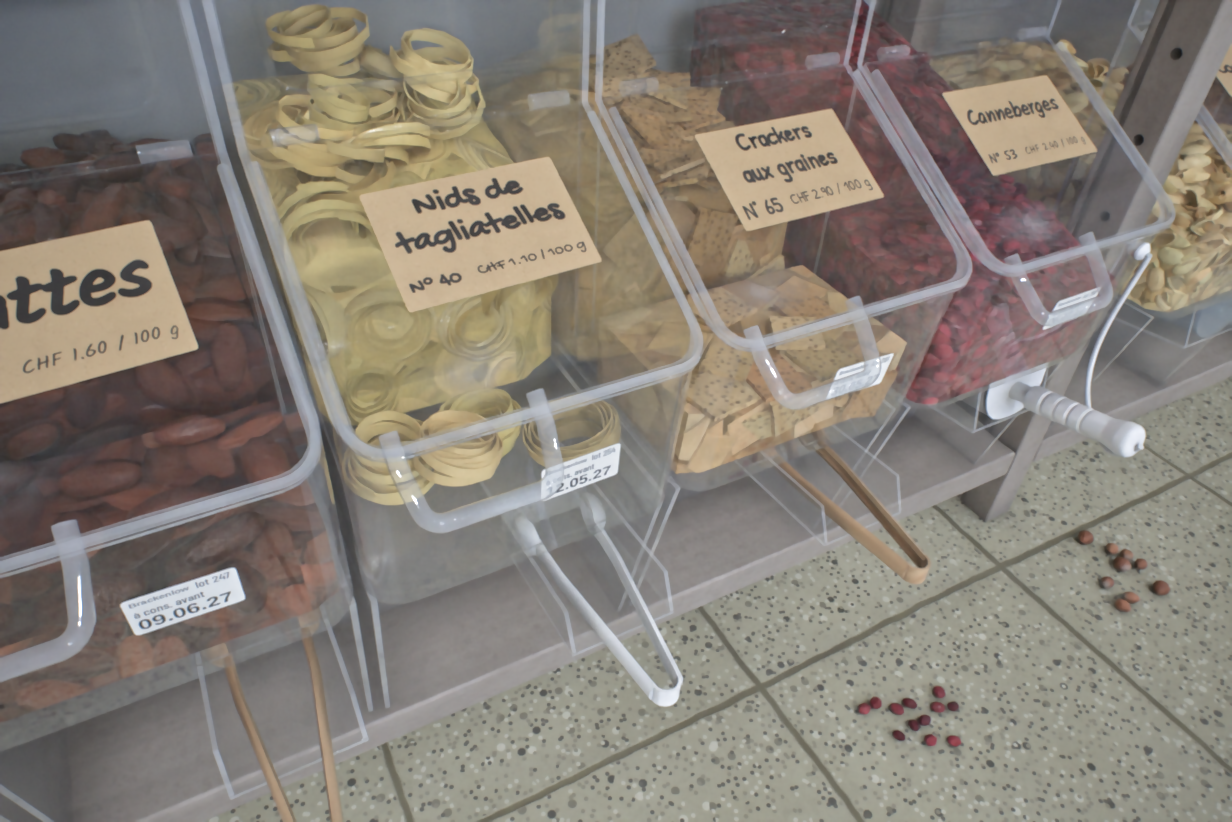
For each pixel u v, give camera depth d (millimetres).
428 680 616
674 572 705
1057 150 586
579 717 709
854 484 635
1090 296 613
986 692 747
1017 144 577
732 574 709
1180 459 1002
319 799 646
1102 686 757
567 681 735
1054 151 585
